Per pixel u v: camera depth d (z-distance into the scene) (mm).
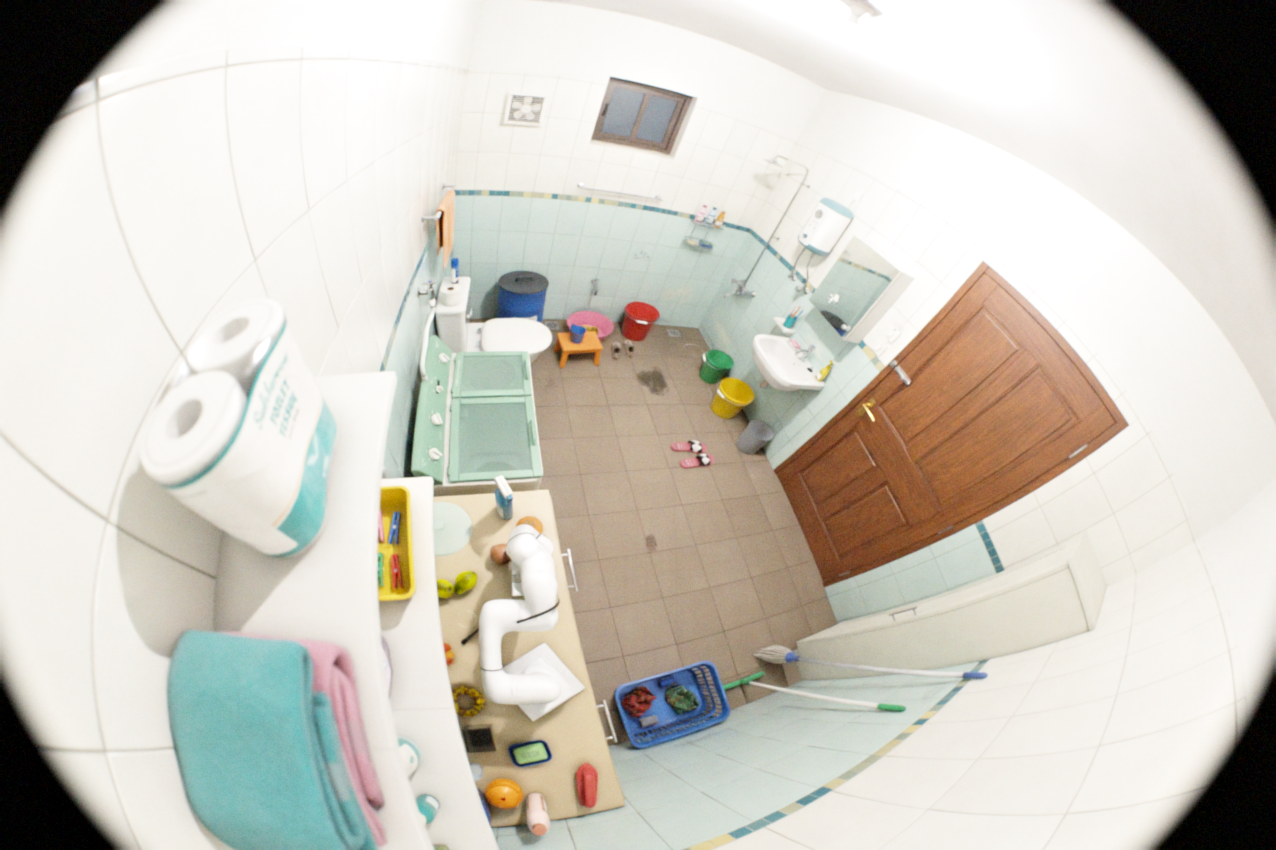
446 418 1454
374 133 533
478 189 1993
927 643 1160
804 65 1196
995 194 949
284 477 242
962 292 1301
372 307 848
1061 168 507
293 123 242
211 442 154
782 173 2240
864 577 1998
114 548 100
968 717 587
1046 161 558
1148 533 520
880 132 1376
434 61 668
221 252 225
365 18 209
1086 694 305
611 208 2383
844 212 1718
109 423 107
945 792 340
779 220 2406
